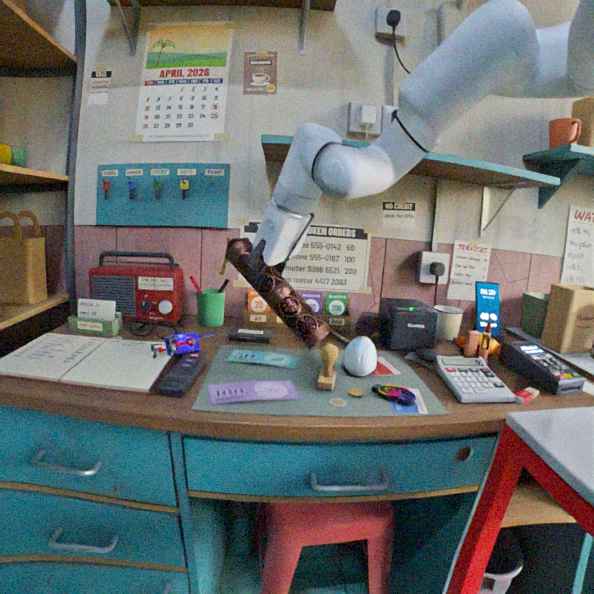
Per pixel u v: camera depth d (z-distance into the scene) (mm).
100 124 857
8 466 483
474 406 521
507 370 668
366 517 647
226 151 892
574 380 543
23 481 490
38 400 446
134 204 894
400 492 514
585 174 919
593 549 630
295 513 658
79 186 888
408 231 951
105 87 834
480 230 954
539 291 1003
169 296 840
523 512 574
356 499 517
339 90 870
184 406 487
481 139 905
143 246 931
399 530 845
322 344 794
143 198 892
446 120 381
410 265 970
